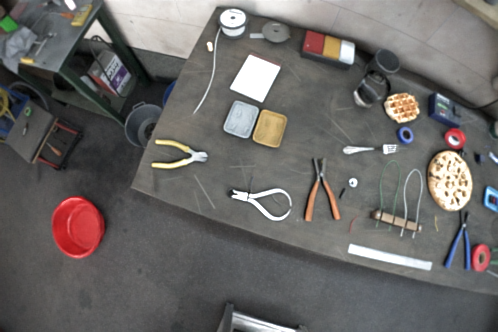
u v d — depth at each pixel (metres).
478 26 0.483
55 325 1.339
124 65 1.531
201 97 0.755
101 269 1.443
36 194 1.546
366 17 0.668
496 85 0.584
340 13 0.697
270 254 1.471
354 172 0.704
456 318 1.323
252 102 0.751
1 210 1.515
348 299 1.399
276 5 0.763
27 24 0.934
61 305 1.376
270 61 0.773
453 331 1.300
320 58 0.756
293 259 1.462
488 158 0.711
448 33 0.566
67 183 1.564
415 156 0.714
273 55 0.787
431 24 0.572
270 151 0.719
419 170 0.704
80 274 1.431
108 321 1.365
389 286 1.408
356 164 0.709
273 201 0.689
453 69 0.679
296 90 0.760
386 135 0.729
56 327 1.336
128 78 1.495
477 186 0.689
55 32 0.908
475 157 0.709
